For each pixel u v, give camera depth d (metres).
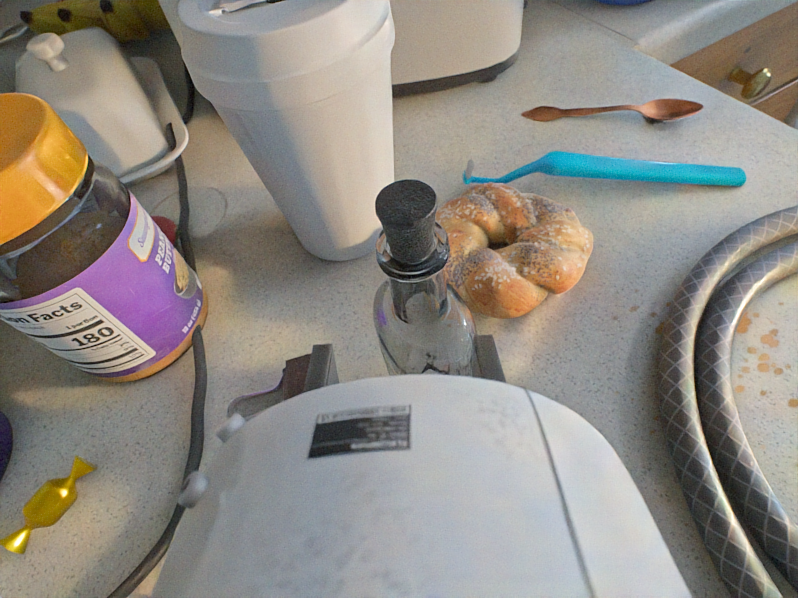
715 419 0.191
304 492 0.056
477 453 0.059
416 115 0.357
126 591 0.191
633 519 0.059
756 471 0.178
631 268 0.254
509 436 0.062
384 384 0.071
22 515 0.220
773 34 0.523
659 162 0.281
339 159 0.214
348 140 0.208
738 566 0.163
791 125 0.726
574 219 0.254
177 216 0.326
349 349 0.248
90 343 0.215
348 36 0.176
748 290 0.221
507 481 0.056
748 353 0.219
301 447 0.062
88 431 0.241
